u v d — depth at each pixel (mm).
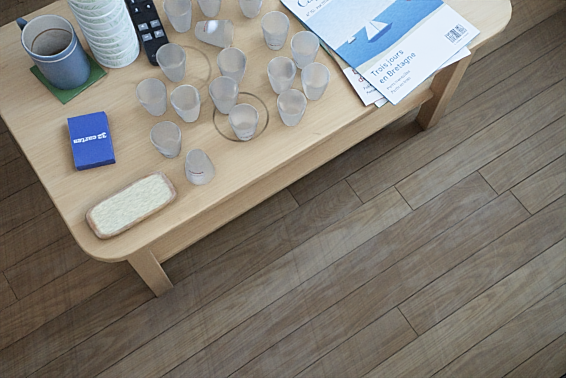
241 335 1333
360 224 1424
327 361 1315
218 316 1347
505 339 1336
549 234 1419
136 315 1347
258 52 1115
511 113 1528
